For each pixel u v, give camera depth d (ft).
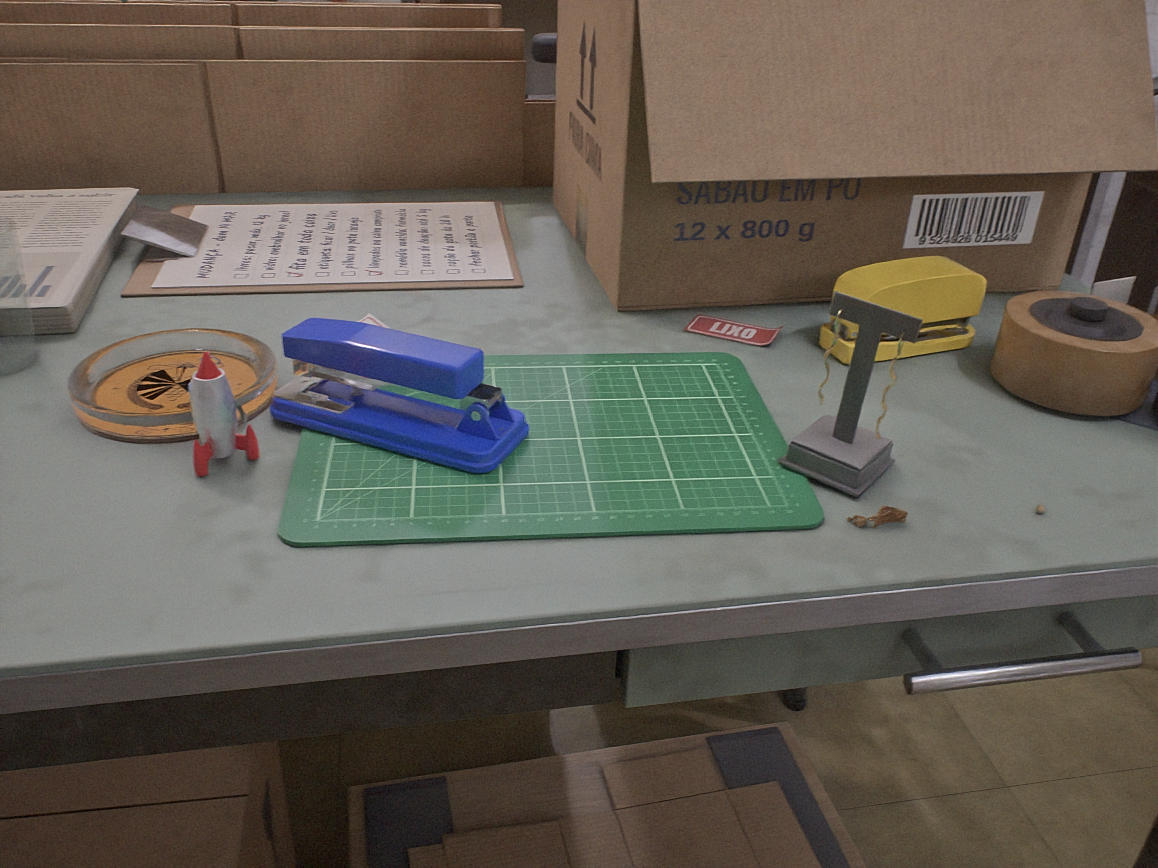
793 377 2.387
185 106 3.249
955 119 2.423
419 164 3.504
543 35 6.635
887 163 2.385
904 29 2.407
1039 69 2.472
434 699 1.821
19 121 3.186
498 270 2.871
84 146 3.267
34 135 3.219
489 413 2.044
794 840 3.917
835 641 1.907
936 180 2.683
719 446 2.077
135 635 1.547
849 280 2.441
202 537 1.766
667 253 2.628
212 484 1.910
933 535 1.852
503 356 2.401
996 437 2.174
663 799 4.066
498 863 3.784
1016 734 4.888
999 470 2.057
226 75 3.215
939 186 2.693
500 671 1.818
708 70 2.308
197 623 1.575
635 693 1.876
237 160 3.383
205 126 3.298
